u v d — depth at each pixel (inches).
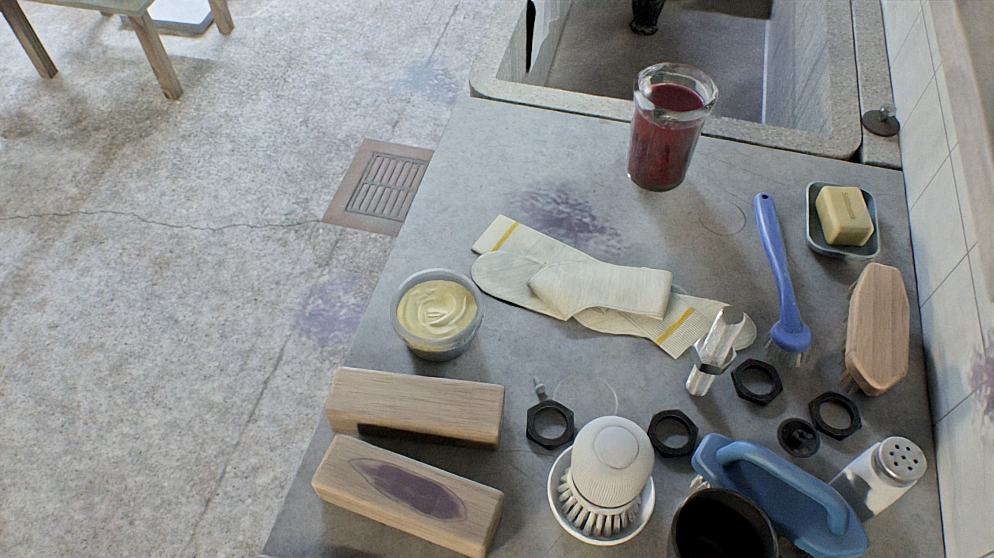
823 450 27.20
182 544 58.09
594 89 57.93
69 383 66.85
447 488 24.55
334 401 26.54
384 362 29.54
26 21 87.77
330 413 26.30
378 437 27.42
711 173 35.91
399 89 91.91
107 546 57.94
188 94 91.59
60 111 89.86
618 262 32.58
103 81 93.33
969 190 12.62
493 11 102.11
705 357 26.14
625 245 33.17
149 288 73.38
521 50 46.53
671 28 62.89
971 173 12.66
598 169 36.08
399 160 84.22
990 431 23.82
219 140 86.44
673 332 30.13
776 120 51.88
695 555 24.66
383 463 25.11
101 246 76.71
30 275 74.41
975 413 24.98
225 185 81.98
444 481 24.73
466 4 103.17
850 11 44.35
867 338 28.09
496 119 38.30
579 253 32.74
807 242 32.81
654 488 26.36
